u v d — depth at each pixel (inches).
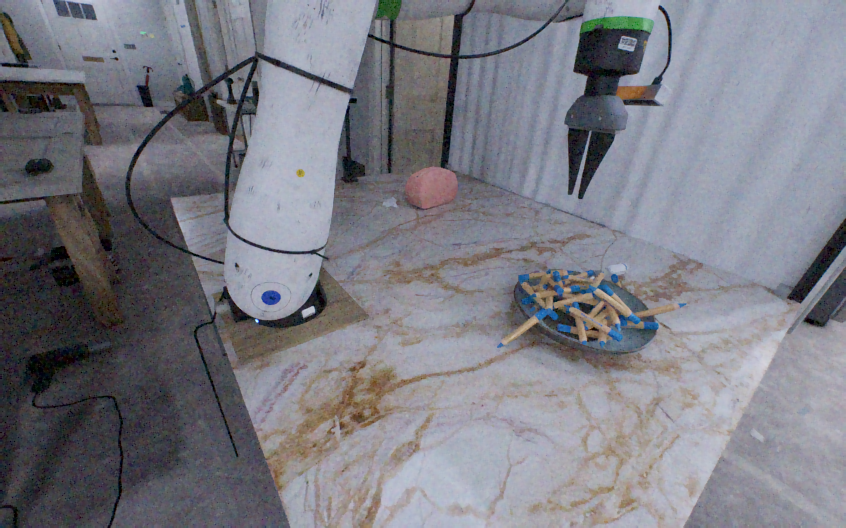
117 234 98.80
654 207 46.35
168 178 145.20
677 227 44.64
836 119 32.33
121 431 48.46
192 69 274.40
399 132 104.29
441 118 110.95
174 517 40.08
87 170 91.83
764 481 49.54
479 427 20.49
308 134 14.88
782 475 50.61
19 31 257.84
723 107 38.22
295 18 12.85
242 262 16.63
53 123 85.70
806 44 32.74
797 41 33.15
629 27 19.32
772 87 35.19
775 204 37.24
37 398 51.92
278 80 13.87
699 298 35.68
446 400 22.00
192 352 62.27
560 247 44.11
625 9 19.01
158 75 316.74
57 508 39.95
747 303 35.56
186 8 236.88
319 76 13.92
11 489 41.23
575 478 18.28
